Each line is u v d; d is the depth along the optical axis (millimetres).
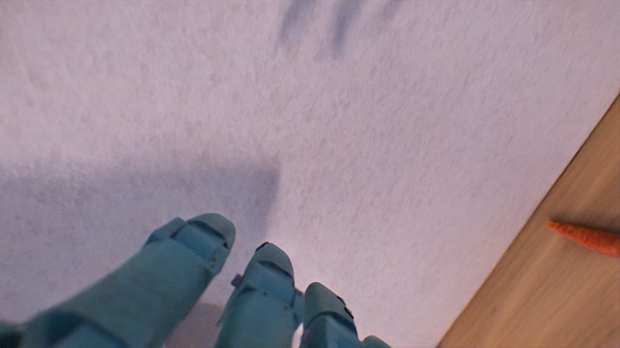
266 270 75
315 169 190
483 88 218
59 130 121
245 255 203
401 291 338
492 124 245
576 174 341
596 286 331
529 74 232
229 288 213
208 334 230
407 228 273
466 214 308
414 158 226
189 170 154
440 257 335
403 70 179
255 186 177
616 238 304
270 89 150
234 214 181
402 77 181
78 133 124
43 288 153
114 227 153
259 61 140
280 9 133
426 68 185
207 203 169
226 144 155
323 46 150
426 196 259
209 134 148
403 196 245
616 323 318
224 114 146
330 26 146
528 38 210
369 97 178
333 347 64
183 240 66
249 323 54
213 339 236
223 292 213
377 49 164
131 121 131
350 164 200
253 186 176
